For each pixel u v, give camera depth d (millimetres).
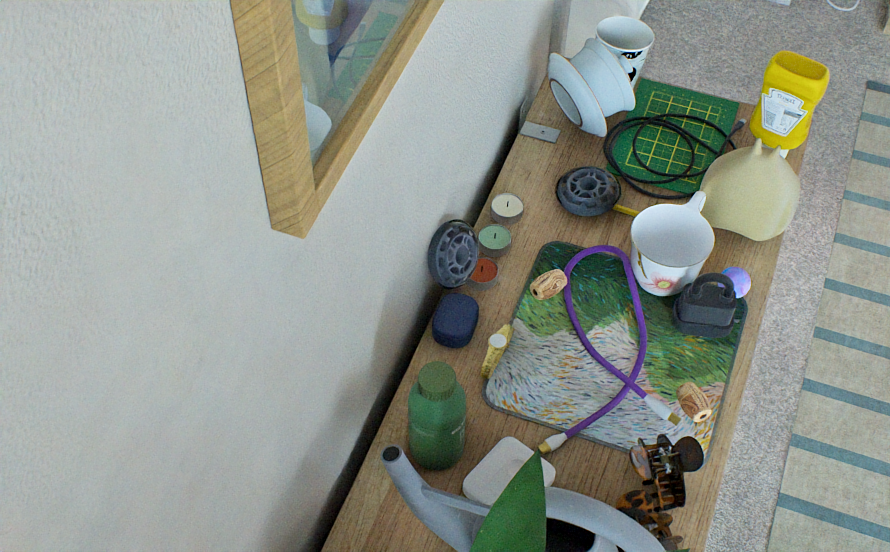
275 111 655
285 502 982
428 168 1114
